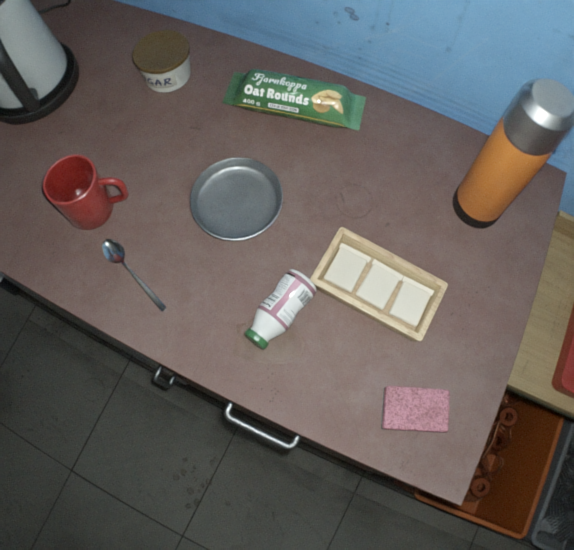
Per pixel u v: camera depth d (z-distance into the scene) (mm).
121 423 1477
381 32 692
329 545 1366
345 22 705
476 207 671
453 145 765
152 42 756
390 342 660
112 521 1376
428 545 1362
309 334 663
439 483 599
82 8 871
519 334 664
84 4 875
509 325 669
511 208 729
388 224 717
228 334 662
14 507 1378
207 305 675
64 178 677
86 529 1365
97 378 1522
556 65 593
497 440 1406
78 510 1383
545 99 481
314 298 680
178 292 681
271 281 687
